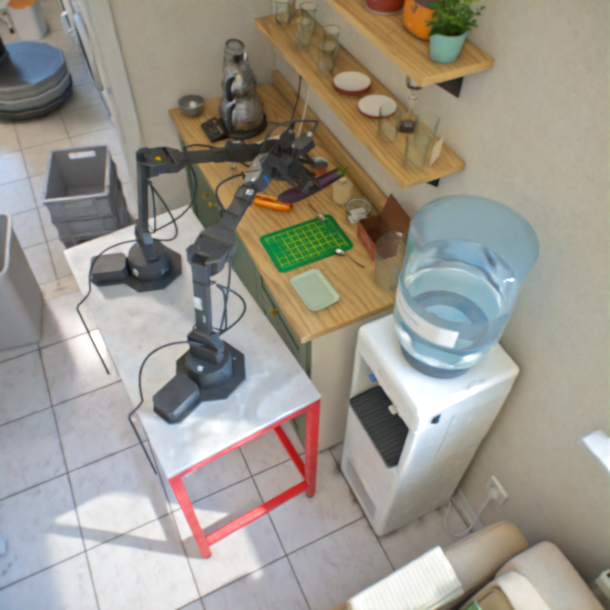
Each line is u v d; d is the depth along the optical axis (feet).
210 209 7.356
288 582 6.771
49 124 12.590
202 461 5.110
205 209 8.349
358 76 5.696
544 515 5.697
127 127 7.862
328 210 6.586
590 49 3.466
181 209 7.093
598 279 4.021
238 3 7.356
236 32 7.619
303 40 6.282
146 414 5.328
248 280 7.258
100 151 9.605
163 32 7.205
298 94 7.519
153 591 6.711
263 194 6.761
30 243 10.294
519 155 4.321
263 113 7.643
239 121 7.243
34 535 7.111
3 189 11.224
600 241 3.891
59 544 7.043
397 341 5.077
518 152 4.320
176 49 7.430
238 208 4.900
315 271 5.956
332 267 6.031
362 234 6.156
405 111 5.423
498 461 6.173
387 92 5.629
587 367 4.422
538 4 3.701
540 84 3.908
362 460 6.493
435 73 4.084
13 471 7.628
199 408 5.366
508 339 5.249
